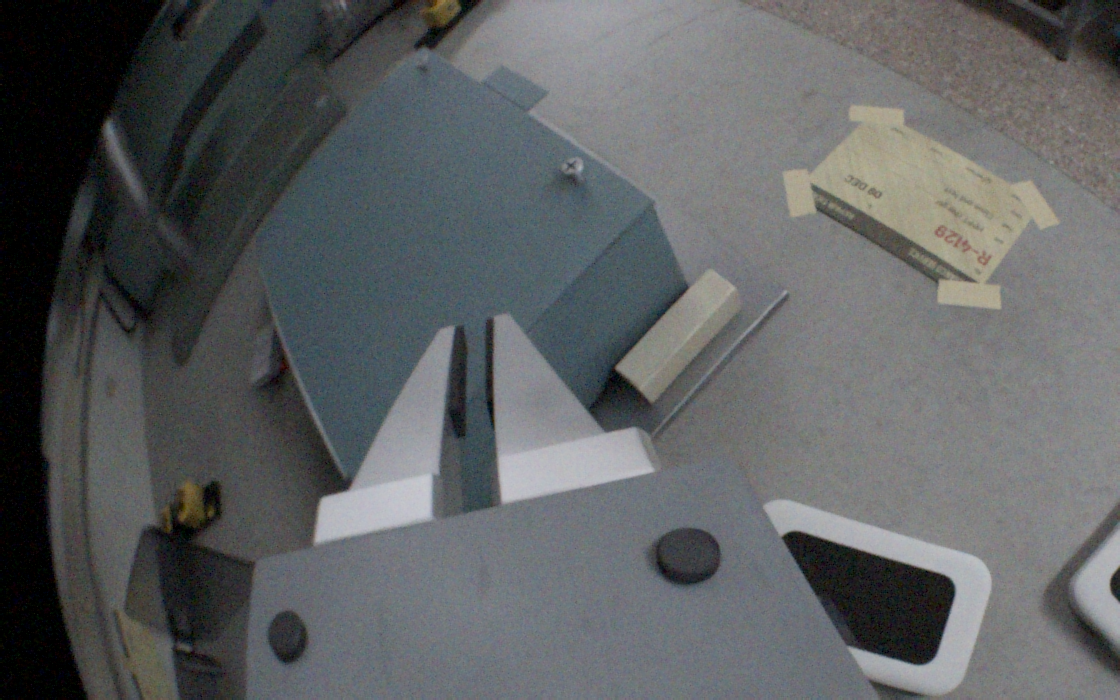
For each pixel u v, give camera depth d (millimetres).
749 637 56
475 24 390
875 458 291
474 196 228
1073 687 263
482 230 223
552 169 230
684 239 312
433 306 215
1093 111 1455
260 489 284
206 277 303
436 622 51
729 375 301
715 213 325
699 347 291
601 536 63
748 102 347
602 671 51
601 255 221
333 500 67
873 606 260
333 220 231
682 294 288
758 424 295
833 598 261
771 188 329
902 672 253
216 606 231
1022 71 1489
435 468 79
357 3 353
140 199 152
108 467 171
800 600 60
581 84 357
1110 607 259
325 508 66
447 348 110
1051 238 322
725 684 52
